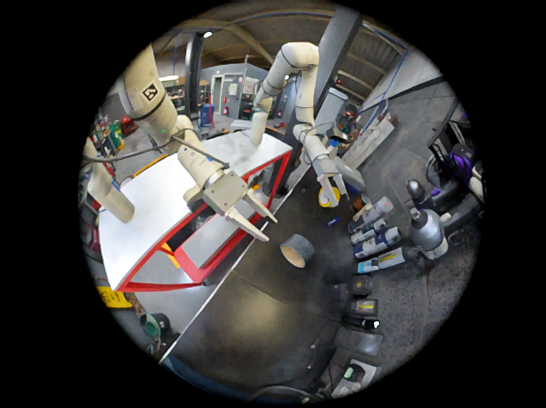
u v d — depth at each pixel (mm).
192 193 184
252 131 631
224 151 553
